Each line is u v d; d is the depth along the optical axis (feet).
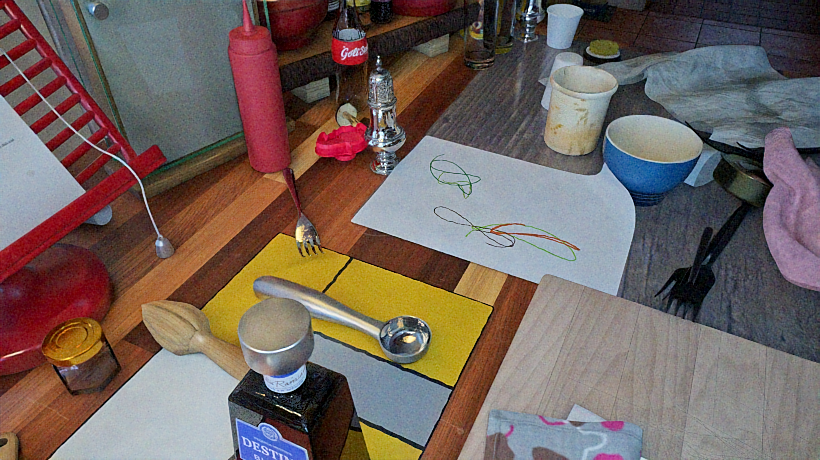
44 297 1.750
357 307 1.871
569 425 1.374
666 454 1.348
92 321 1.611
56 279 1.806
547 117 2.556
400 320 1.757
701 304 1.891
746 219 2.222
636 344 1.587
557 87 2.384
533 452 1.326
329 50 2.788
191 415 1.575
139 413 1.580
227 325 1.811
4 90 1.720
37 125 1.773
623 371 1.519
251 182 2.388
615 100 2.930
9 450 1.473
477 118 2.787
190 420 1.564
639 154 2.387
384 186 2.361
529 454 1.323
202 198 2.304
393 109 2.288
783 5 12.302
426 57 3.315
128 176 1.840
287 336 1.033
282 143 2.386
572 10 3.392
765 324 1.831
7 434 1.508
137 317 1.838
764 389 1.485
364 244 2.106
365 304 1.881
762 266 2.028
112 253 2.059
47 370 1.687
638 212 2.250
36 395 1.625
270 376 1.098
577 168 2.473
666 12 12.037
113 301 1.888
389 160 2.424
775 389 1.485
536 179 2.407
